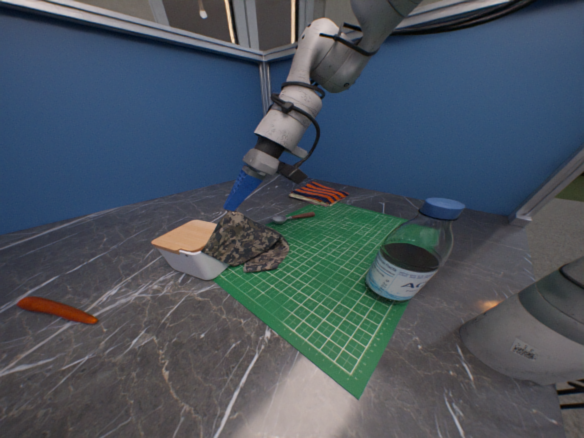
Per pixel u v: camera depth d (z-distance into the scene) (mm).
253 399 244
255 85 945
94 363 282
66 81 552
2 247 543
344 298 376
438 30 257
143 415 232
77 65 552
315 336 311
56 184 635
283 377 265
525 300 225
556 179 543
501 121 570
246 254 451
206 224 451
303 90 279
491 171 644
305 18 1244
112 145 685
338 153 947
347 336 311
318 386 255
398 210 735
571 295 183
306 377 264
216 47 730
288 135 305
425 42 576
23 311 360
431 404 238
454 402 240
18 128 533
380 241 548
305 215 665
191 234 412
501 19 479
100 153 673
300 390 252
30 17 471
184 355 290
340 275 431
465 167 680
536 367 230
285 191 938
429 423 224
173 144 818
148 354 292
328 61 268
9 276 441
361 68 273
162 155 809
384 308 356
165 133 779
